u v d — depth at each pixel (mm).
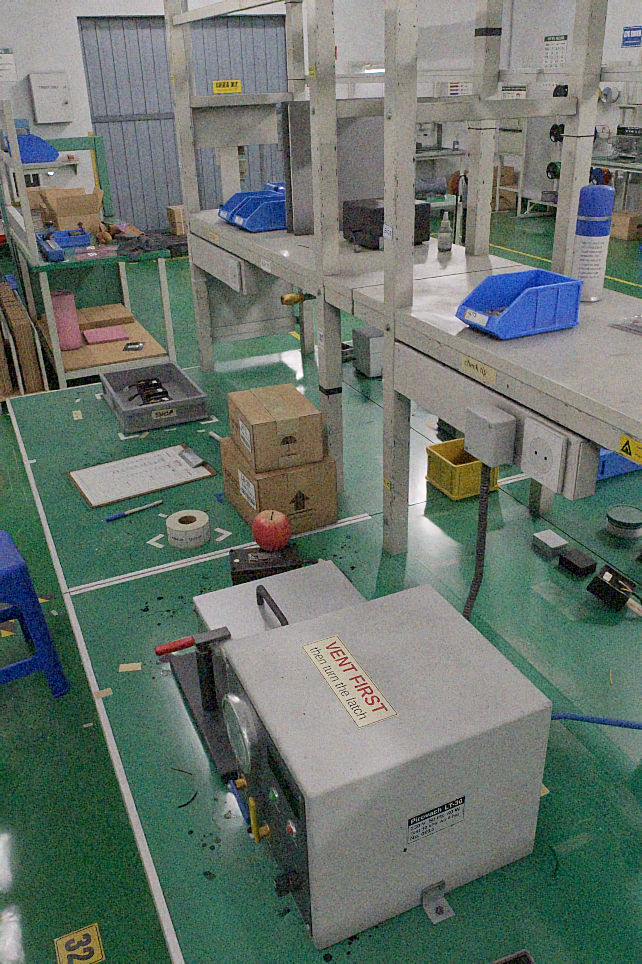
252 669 964
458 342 1254
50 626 2798
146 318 6352
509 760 908
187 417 2308
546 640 1391
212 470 2022
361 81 2155
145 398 2397
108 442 2205
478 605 1488
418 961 894
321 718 888
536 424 1102
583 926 924
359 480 1957
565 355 1160
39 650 2398
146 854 1029
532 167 10395
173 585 1575
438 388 1335
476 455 1182
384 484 1603
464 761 873
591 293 1411
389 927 931
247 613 1248
